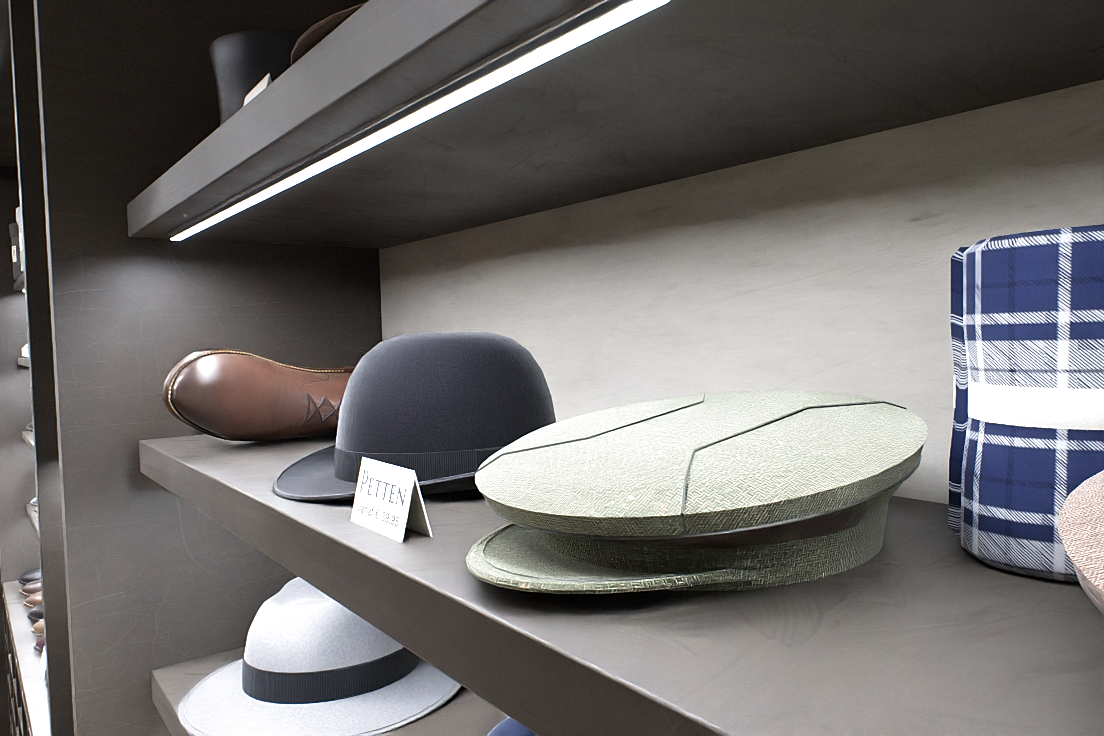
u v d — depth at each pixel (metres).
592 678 0.282
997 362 0.366
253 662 0.874
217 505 0.691
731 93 0.445
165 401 0.822
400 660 0.912
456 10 0.334
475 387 0.621
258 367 0.873
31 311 1.283
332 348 1.153
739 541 0.345
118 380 0.988
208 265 1.049
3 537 2.994
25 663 2.224
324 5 1.136
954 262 0.418
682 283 0.701
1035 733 0.228
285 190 0.697
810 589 0.358
